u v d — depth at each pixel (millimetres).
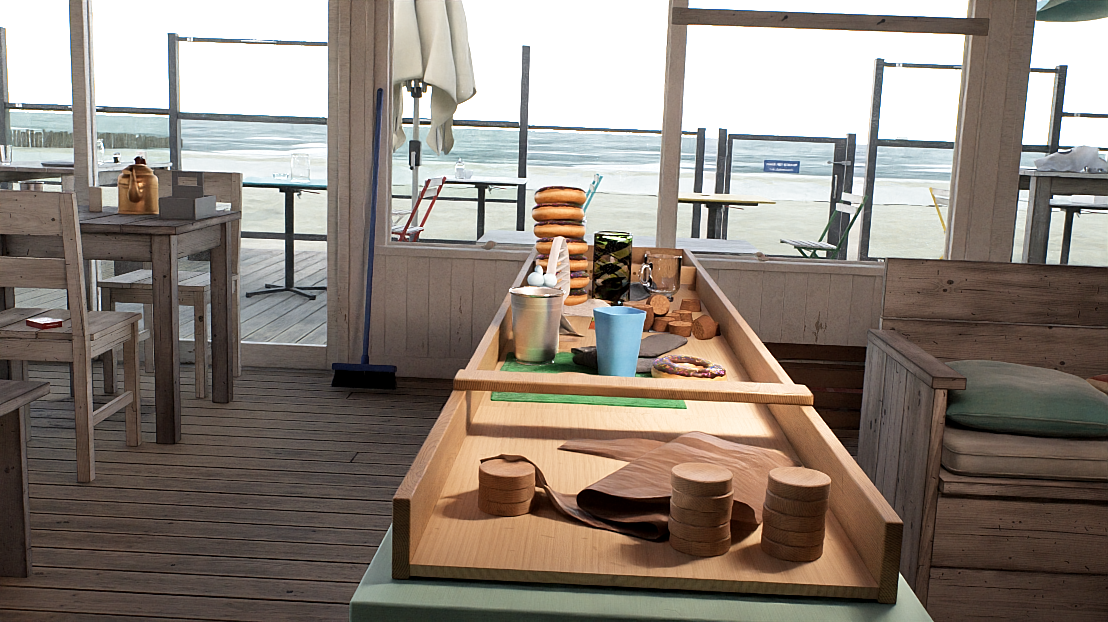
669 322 1868
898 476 2550
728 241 5367
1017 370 2593
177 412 3707
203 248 3959
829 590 839
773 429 1283
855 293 4691
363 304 4779
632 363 1470
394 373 4544
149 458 3535
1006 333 2850
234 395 4385
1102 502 2344
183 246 3756
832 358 4691
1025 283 2829
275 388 4526
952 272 2831
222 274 4171
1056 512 2351
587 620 804
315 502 3187
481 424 1256
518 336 1566
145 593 2538
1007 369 2595
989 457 2344
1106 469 2339
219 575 2652
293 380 4675
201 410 4141
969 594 2390
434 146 7326
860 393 4194
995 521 2359
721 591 842
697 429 1270
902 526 829
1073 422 2378
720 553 889
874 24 4496
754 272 4691
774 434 1261
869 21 4495
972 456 2346
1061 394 2415
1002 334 2851
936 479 2346
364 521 3050
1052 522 2355
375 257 4739
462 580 854
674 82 4584
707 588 842
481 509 970
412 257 4733
